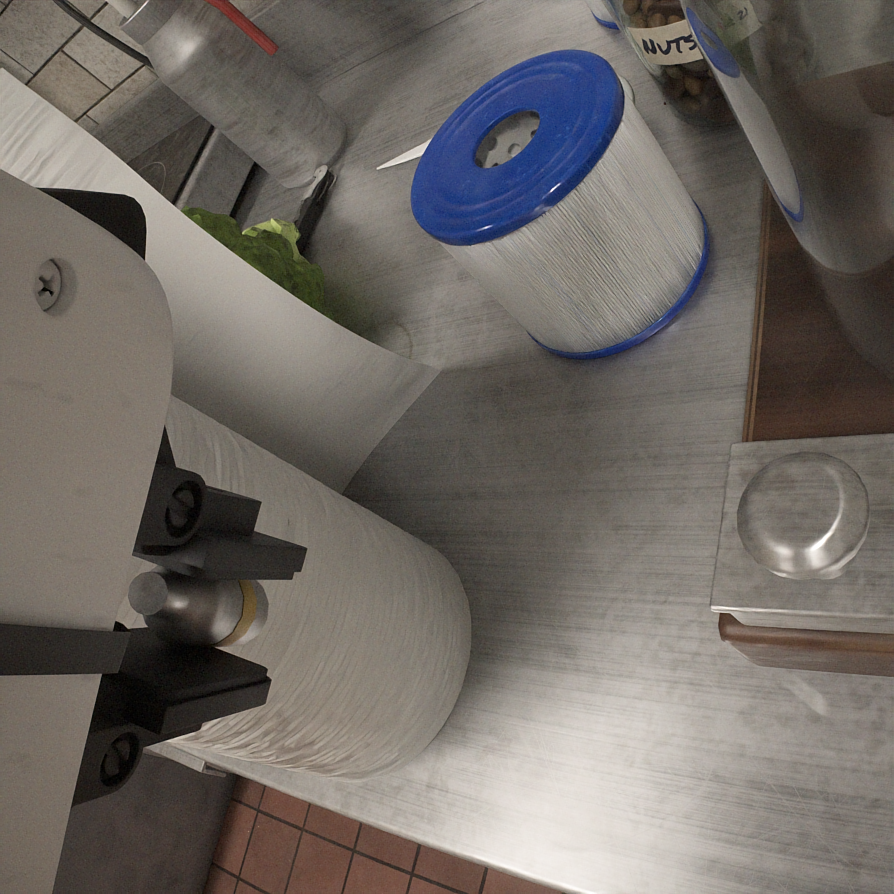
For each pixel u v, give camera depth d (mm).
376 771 342
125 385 81
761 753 254
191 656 152
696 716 275
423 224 338
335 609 291
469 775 323
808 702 252
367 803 348
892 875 211
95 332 75
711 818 255
